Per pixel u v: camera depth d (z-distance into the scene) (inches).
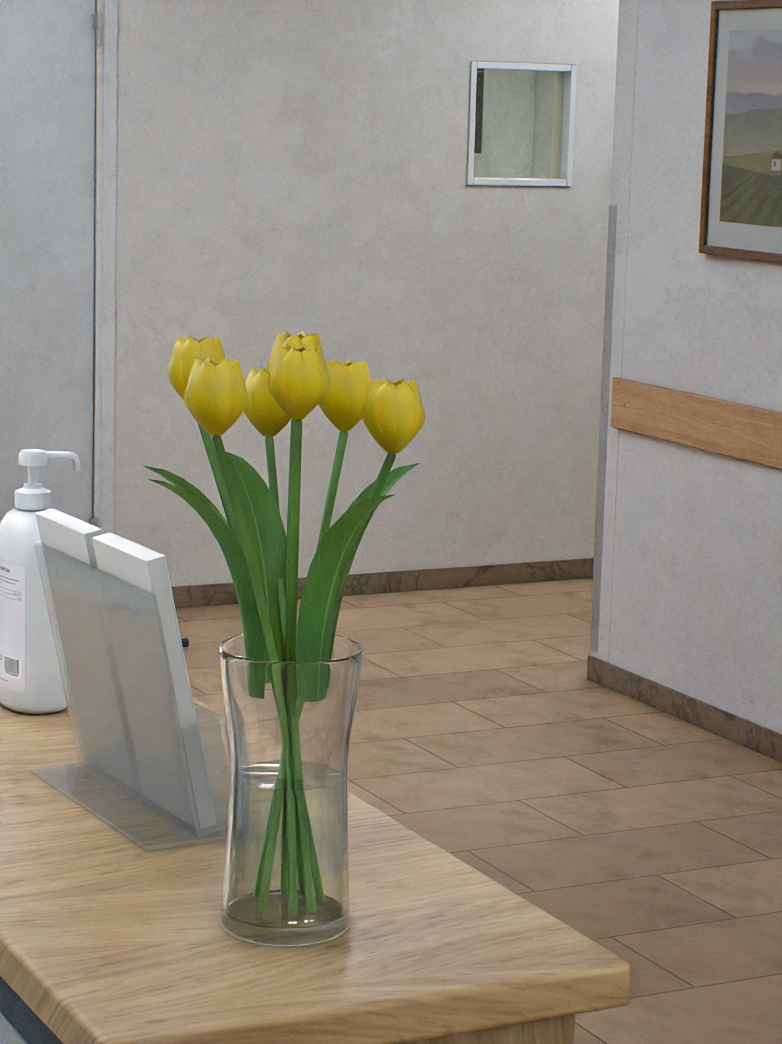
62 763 78.70
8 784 76.16
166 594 69.07
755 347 243.10
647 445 261.81
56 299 293.26
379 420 59.40
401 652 285.60
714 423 248.99
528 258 321.39
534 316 323.26
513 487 326.18
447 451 320.73
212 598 308.51
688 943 189.22
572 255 324.33
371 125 307.98
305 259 306.94
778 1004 176.95
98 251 294.23
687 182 252.38
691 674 256.50
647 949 187.60
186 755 70.23
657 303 258.62
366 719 254.38
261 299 305.14
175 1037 56.41
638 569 264.73
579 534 332.12
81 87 290.31
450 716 256.61
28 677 84.19
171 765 71.28
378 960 61.56
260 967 60.83
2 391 292.13
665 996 177.85
